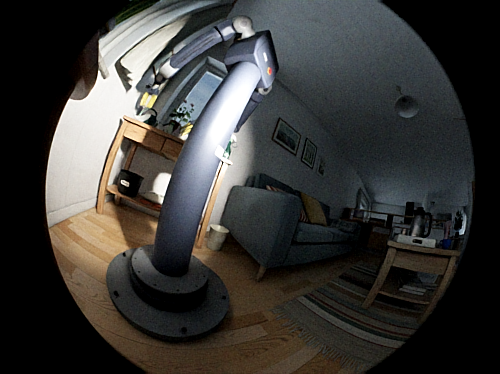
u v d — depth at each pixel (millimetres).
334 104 1781
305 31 763
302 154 2037
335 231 1123
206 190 399
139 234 599
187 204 348
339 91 1474
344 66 1021
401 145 1586
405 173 2206
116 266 230
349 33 519
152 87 574
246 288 565
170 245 317
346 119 1967
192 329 184
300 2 361
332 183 2675
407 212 3419
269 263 620
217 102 385
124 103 491
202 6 295
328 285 706
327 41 784
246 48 378
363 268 1096
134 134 590
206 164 377
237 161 1473
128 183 625
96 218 381
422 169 1540
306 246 811
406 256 314
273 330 286
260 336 247
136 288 199
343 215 3026
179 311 232
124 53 189
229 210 1226
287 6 465
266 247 656
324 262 1270
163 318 171
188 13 291
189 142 364
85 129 222
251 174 1574
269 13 618
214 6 381
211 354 124
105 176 476
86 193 345
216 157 404
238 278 646
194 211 367
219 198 1379
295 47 1056
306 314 390
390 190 3638
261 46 390
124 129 533
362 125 1871
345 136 2443
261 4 491
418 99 562
